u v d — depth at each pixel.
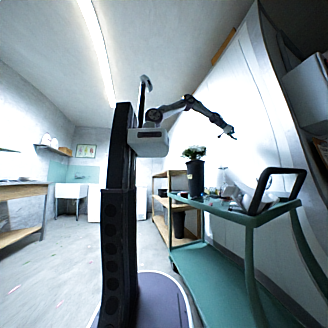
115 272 0.316
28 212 1.363
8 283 0.699
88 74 1.301
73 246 1.054
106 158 2.816
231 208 0.380
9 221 1.182
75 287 0.614
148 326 0.335
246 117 0.685
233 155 0.812
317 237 0.352
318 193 0.348
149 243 1.301
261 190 0.230
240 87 0.707
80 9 0.779
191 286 0.498
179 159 1.923
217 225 0.927
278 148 0.486
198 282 0.521
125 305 0.304
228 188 0.362
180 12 0.773
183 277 0.547
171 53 1.111
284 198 0.406
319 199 0.346
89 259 0.885
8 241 0.874
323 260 0.351
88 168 2.622
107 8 0.763
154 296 0.425
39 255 0.878
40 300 0.579
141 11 0.768
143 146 0.458
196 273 0.595
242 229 0.670
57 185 1.862
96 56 1.077
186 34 0.905
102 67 1.186
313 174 0.372
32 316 0.535
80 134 2.695
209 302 0.413
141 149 0.500
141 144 0.433
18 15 0.862
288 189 0.432
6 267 0.811
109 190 0.374
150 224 1.975
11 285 0.683
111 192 0.373
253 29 0.589
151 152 0.554
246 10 0.788
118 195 0.374
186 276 0.576
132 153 0.510
